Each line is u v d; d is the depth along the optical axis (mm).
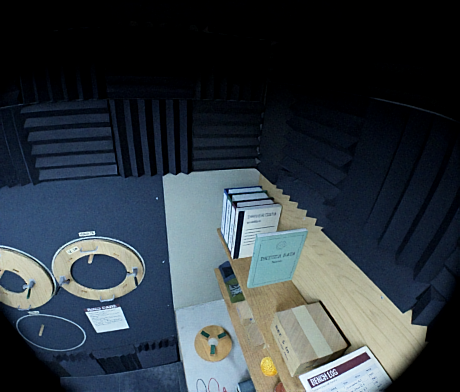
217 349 1190
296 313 649
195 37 710
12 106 634
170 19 579
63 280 1010
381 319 486
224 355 1163
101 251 1005
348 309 593
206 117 848
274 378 793
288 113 770
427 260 353
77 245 951
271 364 812
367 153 492
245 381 986
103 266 1076
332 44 540
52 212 865
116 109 732
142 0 397
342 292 615
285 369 579
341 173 585
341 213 579
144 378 1660
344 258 604
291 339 579
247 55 787
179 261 1207
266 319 720
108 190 895
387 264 446
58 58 623
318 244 710
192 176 976
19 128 660
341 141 549
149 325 1424
